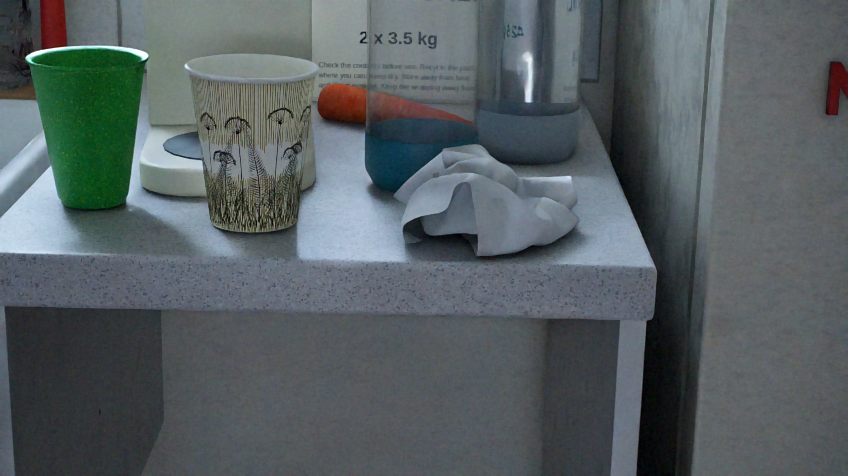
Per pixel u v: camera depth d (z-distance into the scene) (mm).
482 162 1076
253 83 1008
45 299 1013
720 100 983
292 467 1704
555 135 1242
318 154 1269
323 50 1449
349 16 1440
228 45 1244
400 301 1010
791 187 996
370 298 1010
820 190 997
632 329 1038
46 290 1011
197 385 1677
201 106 1035
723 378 1035
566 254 1025
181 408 1685
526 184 1094
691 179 1083
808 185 996
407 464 1701
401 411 1683
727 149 990
